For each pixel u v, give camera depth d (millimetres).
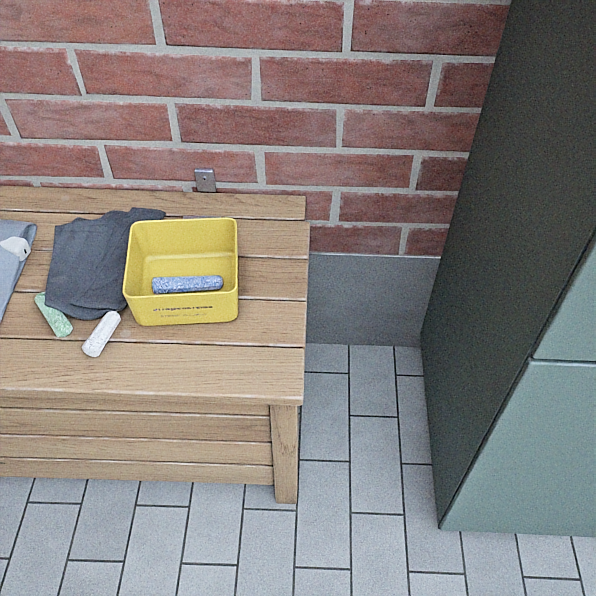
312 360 1411
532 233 700
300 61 887
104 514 1202
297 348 889
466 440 960
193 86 924
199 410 946
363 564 1153
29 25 860
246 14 836
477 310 920
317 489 1235
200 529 1187
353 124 966
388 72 896
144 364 869
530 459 891
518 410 782
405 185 1061
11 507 1209
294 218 1040
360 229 1144
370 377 1386
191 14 839
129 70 907
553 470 917
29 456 1095
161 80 918
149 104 952
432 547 1173
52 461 1109
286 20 841
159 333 900
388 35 852
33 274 962
